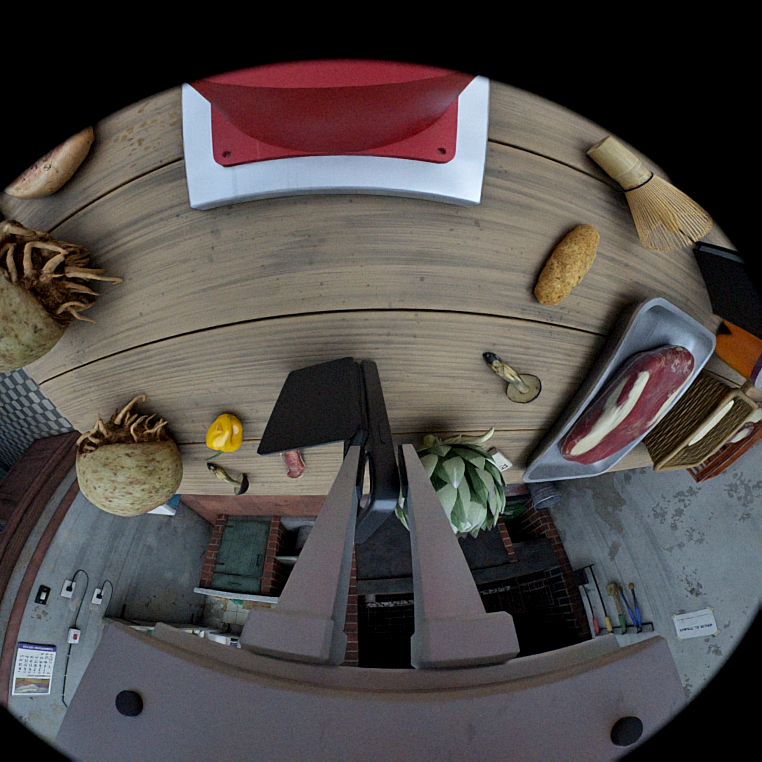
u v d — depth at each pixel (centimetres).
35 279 5.6
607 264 9.6
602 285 11.2
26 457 110.5
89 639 72.6
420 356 19.2
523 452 30.0
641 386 14.8
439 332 17.3
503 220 9.3
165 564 166.3
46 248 5.1
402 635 173.5
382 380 21.3
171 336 17.5
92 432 18.5
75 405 21.5
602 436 21.5
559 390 21.0
